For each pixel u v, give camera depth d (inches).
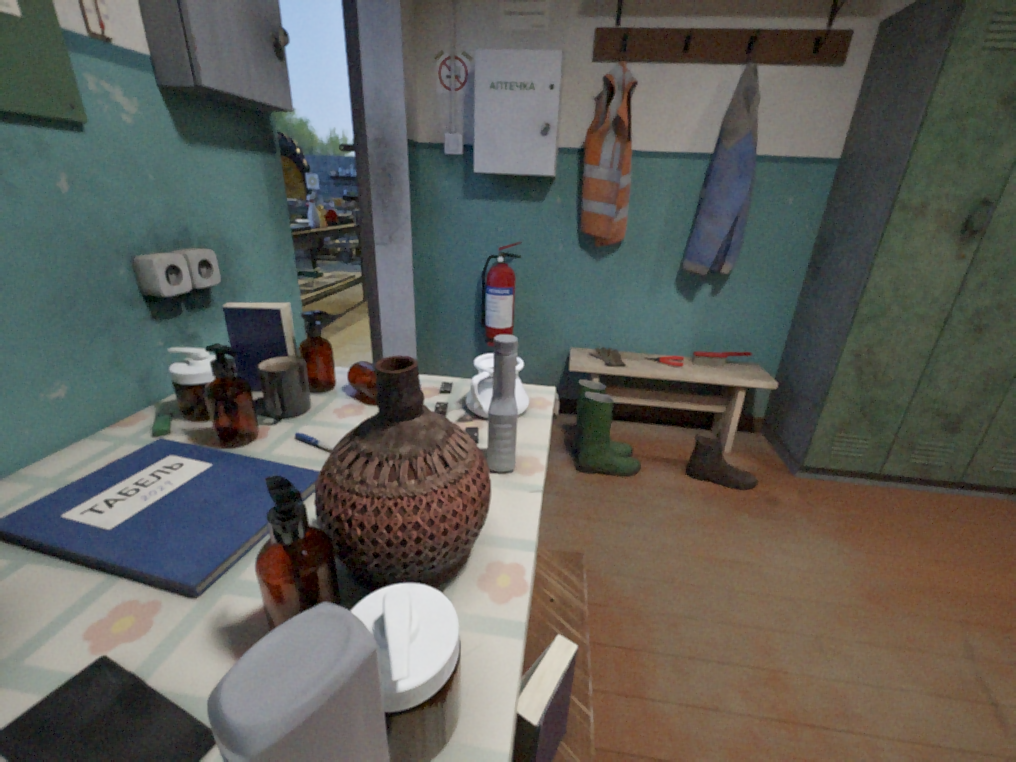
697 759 39.15
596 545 62.49
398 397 17.16
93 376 29.27
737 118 70.87
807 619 52.87
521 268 89.34
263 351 34.51
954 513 72.69
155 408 32.65
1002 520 71.57
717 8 69.90
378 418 17.94
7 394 24.81
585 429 75.29
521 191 83.86
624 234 82.82
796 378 82.42
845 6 67.82
